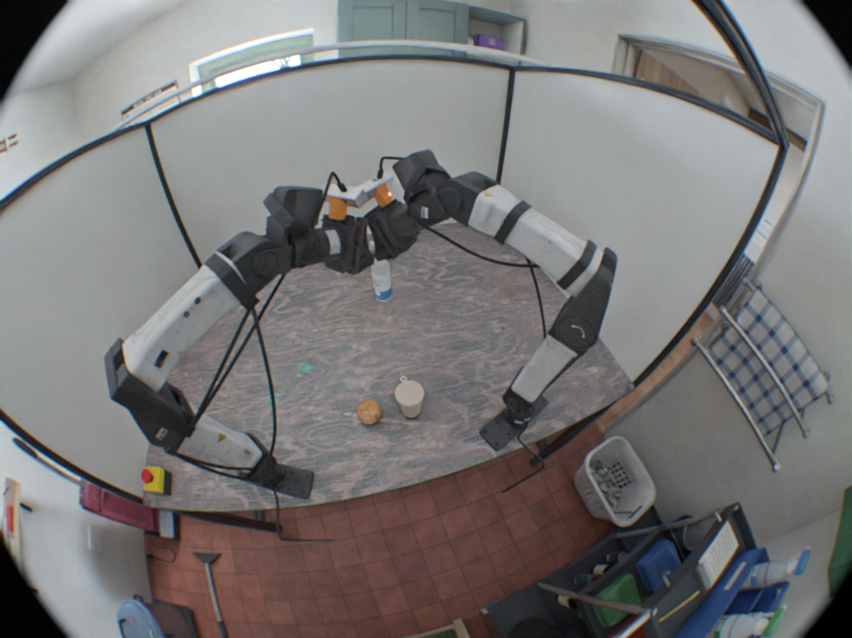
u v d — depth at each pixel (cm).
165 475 41.1
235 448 35.3
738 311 55.9
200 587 63.2
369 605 81.0
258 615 63.8
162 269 70.3
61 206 18.5
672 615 22.0
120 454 34.1
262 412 61.6
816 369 24.1
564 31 82.8
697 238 42.8
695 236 43.2
